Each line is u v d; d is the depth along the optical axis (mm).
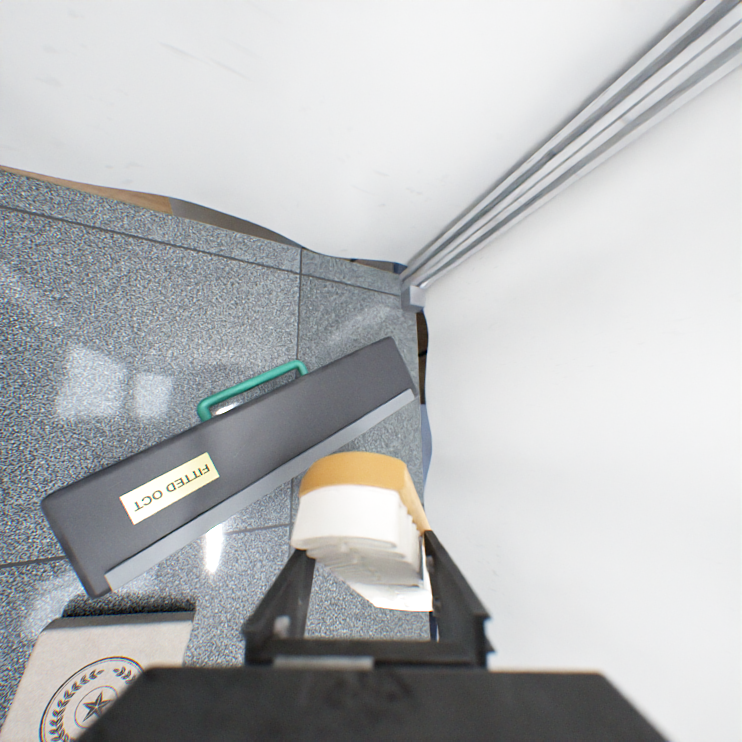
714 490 175
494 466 317
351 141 248
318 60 200
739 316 166
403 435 401
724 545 164
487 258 341
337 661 65
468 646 78
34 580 229
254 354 333
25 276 258
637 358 207
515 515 275
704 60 164
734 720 161
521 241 302
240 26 184
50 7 170
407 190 297
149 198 966
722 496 171
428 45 184
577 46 189
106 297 281
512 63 195
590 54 194
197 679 56
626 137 207
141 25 183
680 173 197
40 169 271
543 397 269
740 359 165
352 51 193
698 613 167
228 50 196
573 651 238
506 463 305
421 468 404
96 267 282
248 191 313
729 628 156
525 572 268
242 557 293
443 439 399
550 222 274
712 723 169
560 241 269
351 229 348
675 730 183
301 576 110
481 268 350
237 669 59
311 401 276
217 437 236
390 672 58
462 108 221
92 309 275
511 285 318
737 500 166
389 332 420
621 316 219
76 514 193
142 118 238
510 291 319
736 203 175
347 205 311
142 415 278
